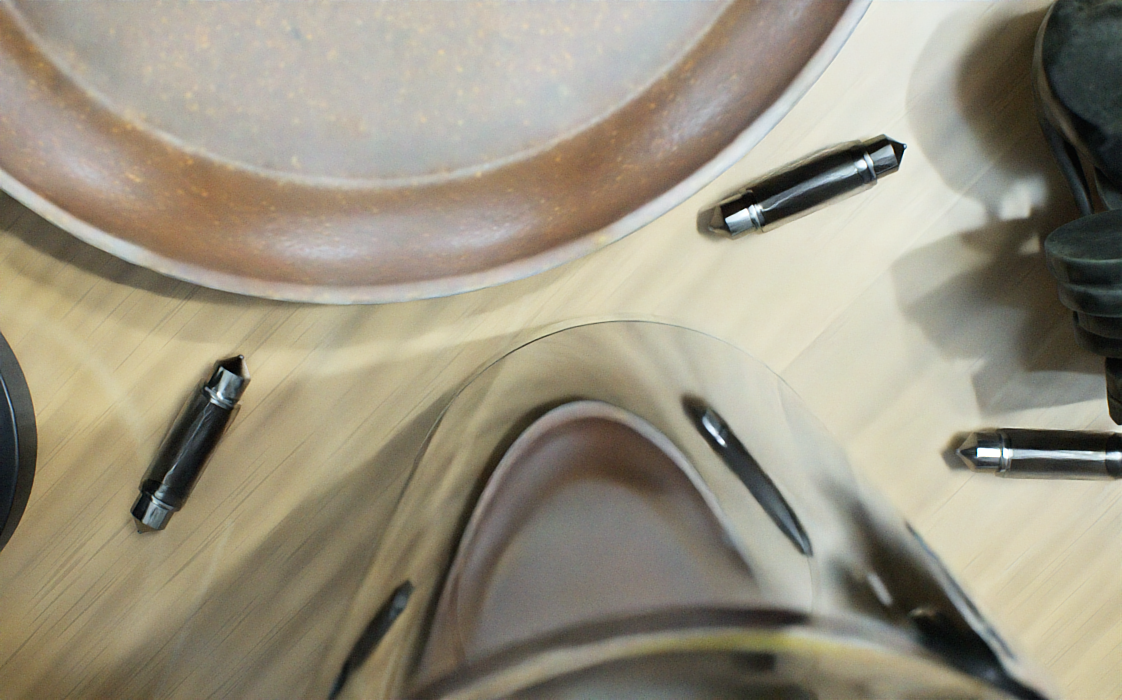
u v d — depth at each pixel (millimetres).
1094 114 259
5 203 300
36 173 276
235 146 293
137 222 279
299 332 302
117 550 307
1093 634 307
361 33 291
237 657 309
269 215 288
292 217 288
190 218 284
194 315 302
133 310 302
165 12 291
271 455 305
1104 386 302
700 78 285
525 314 301
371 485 305
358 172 293
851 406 303
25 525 306
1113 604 306
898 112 297
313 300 273
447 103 292
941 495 304
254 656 309
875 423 303
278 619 308
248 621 308
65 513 306
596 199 280
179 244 278
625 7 289
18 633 309
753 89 276
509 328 302
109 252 274
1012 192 298
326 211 289
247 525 306
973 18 295
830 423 303
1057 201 298
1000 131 297
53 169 279
